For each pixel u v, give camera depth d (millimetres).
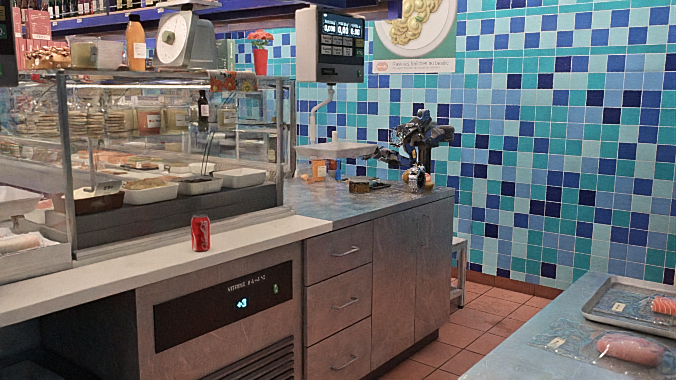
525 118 4036
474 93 4245
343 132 5032
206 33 2224
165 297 1843
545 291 4105
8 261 1630
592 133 3778
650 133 3570
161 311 1829
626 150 3666
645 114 3574
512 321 3700
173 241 2063
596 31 3685
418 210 2986
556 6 3815
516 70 4032
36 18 2150
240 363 2120
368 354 2762
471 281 4454
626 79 3614
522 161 4088
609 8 3622
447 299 3361
